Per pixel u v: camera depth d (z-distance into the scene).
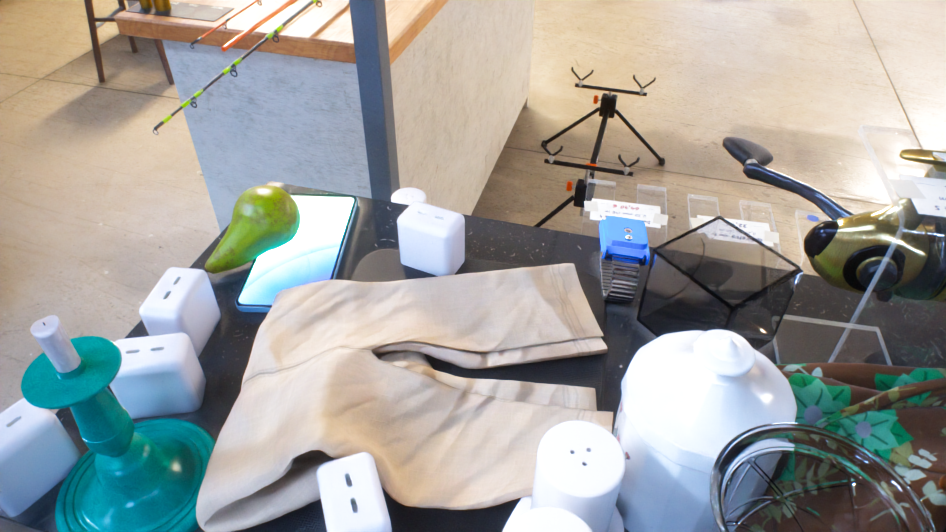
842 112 2.928
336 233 0.619
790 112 2.923
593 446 0.333
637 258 0.546
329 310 0.525
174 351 0.450
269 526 0.408
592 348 0.509
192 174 2.515
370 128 1.063
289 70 1.333
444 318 0.537
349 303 0.537
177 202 2.376
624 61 3.316
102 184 2.461
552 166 2.571
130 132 2.755
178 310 0.482
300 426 0.400
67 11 3.815
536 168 2.560
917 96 3.056
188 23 1.298
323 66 1.305
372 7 0.930
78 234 2.233
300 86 1.350
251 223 0.558
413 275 0.585
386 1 1.394
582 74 3.198
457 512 0.416
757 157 0.475
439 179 1.774
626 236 0.546
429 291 0.560
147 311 0.482
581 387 0.480
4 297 1.997
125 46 3.431
